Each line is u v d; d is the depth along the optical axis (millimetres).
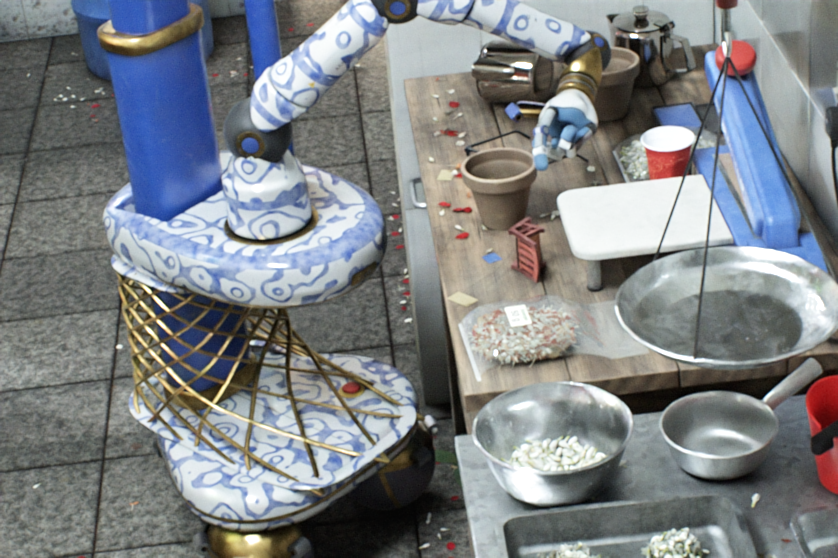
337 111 5089
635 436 2400
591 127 2864
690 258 2304
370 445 3260
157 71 3081
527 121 3199
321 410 3349
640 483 2312
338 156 4845
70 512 3594
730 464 2262
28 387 4002
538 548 2215
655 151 2823
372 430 3282
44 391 3981
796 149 2928
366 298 4199
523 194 2834
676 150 2815
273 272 3025
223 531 3214
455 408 3670
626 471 2336
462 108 3267
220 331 3255
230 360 3400
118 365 4046
